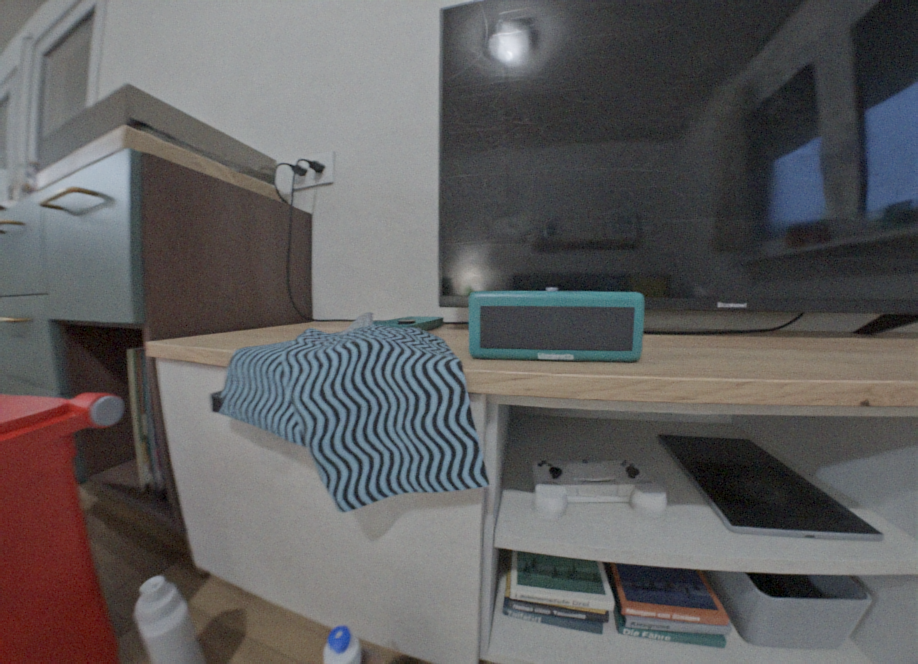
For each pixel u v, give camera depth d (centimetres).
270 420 27.9
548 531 29.6
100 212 37.6
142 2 90.2
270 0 74.1
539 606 33.3
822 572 21.4
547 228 45.1
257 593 36.5
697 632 28.5
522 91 44.0
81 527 27.9
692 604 30.1
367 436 25.9
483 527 28.5
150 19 89.2
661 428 53.3
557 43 41.8
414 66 65.0
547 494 32.2
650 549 25.9
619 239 42.5
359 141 70.2
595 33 40.2
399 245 69.7
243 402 29.1
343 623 32.6
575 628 31.8
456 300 49.7
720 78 36.5
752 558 23.1
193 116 85.1
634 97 39.9
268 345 34.7
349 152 71.1
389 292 71.4
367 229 71.5
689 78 37.6
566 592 32.7
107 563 45.5
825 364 22.3
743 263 38.2
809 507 27.3
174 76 86.8
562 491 32.6
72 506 27.1
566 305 26.2
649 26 38.1
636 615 30.7
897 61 29.5
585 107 41.9
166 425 37.9
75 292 41.6
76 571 26.2
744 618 27.8
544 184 44.6
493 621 33.7
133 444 59.8
